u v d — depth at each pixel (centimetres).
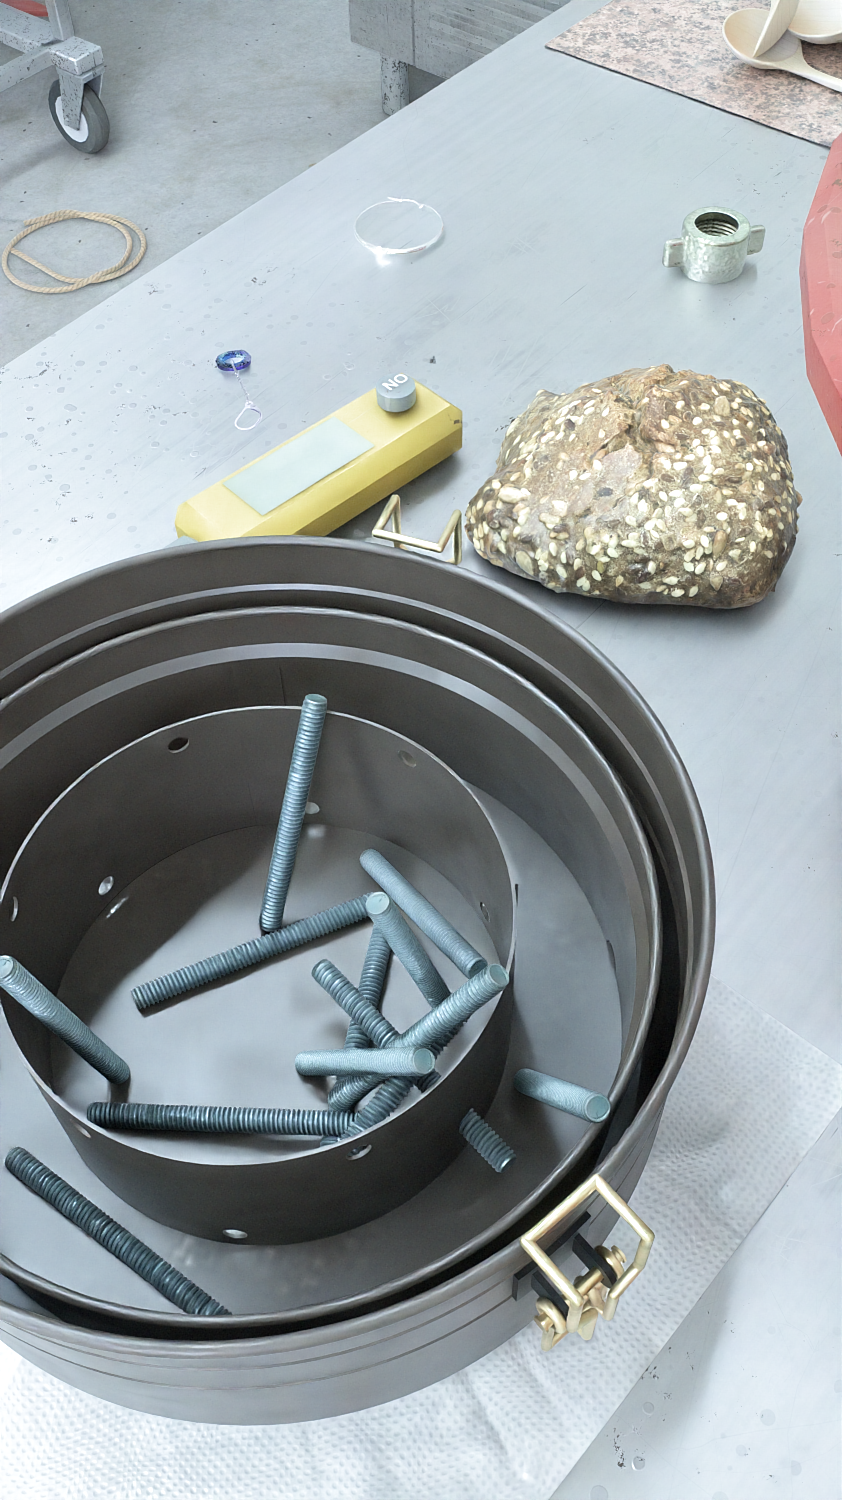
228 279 58.1
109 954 38.5
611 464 45.2
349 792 39.4
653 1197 34.2
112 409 53.1
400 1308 25.4
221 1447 31.0
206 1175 29.9
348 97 233.8
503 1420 31.2
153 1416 31.4
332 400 53.1
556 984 37.7
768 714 43.4
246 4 255.5
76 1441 31.1
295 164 221.2
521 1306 30.0
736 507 44.4
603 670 34.8
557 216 60.4
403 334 55.5
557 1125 35.3
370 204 61.3
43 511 49.8
